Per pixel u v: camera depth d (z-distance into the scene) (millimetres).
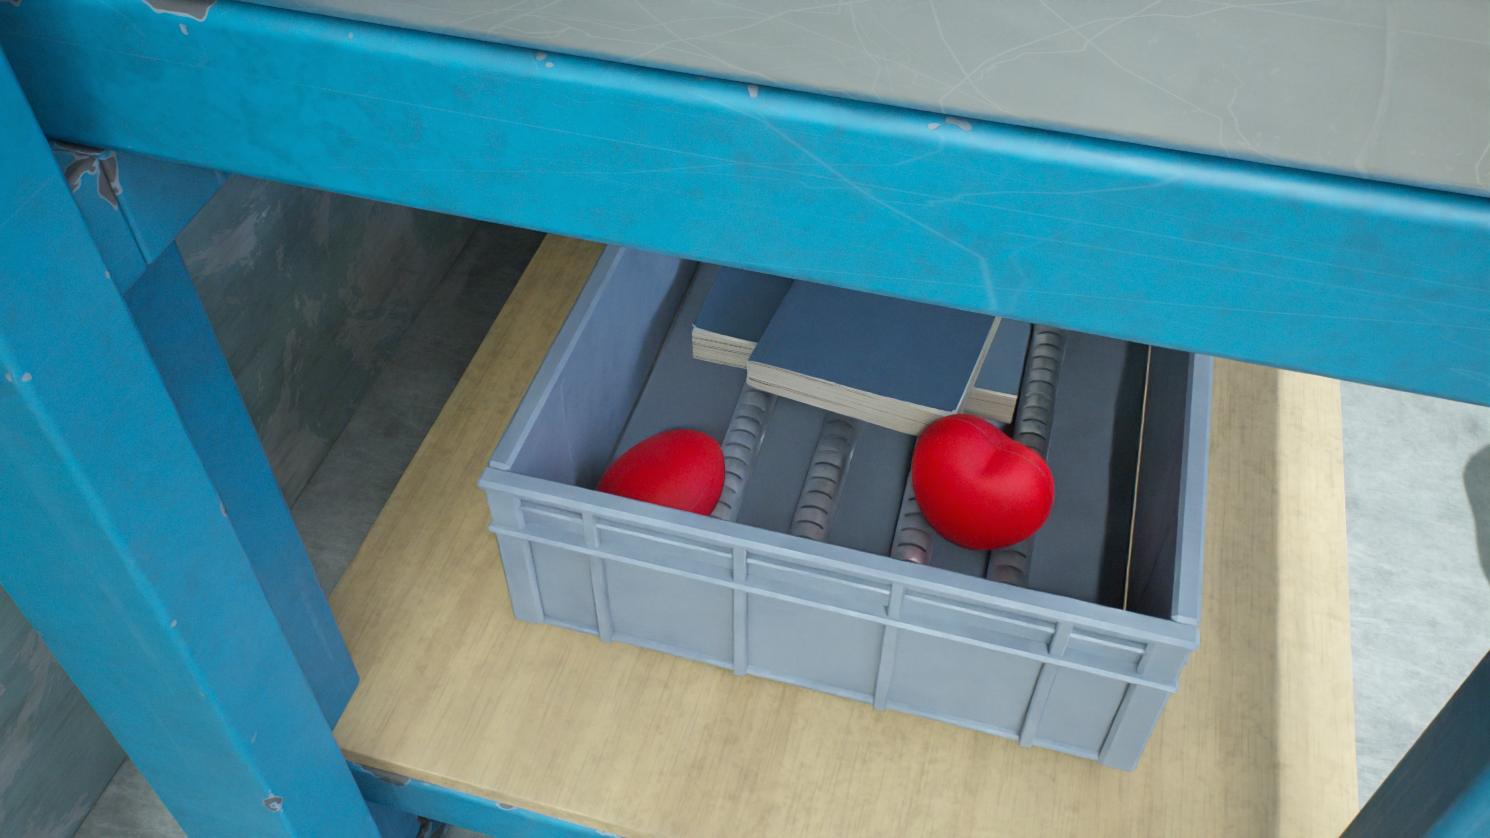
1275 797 576
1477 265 250
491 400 742
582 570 587
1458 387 272
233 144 322
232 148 324
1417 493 913
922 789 579
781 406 720
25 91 330
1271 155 246
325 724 502
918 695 584
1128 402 721
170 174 368
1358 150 240
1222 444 717
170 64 309
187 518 385
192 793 490
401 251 987
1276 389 745
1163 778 582
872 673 582
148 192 361
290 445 887
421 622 640
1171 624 496
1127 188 259
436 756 591
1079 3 234
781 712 605
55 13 307
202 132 323
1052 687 550
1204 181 254
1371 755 777
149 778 491
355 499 913
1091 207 265
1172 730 598
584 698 611
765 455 696
